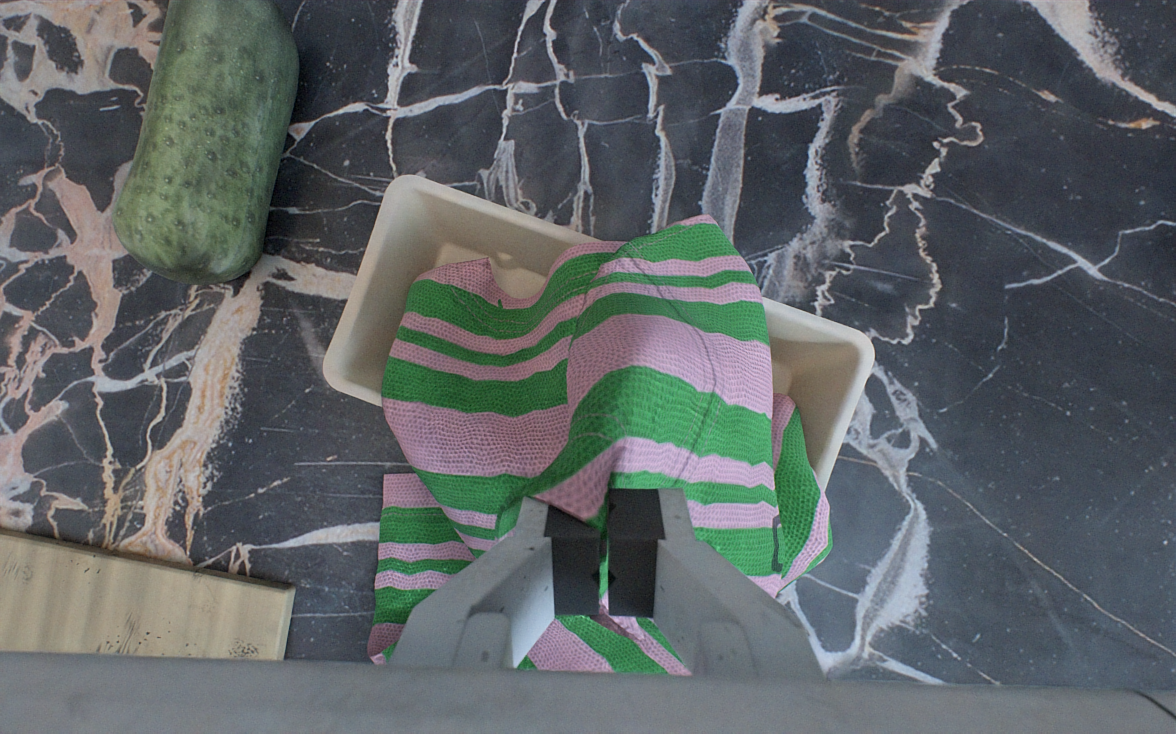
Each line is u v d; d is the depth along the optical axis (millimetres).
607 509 93
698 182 251
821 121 249
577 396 113
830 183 248
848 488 245
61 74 268
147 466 262
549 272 224
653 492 96
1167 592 237
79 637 252
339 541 256
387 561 252
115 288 264
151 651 250
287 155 261
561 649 228
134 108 266
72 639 252
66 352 265
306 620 256
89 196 266
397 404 210
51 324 266
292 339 259
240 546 258
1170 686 236
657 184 252
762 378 182
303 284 260
